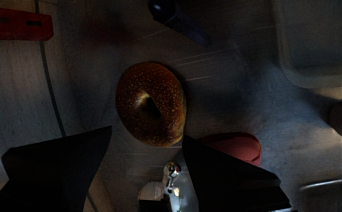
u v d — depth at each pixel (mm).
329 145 138
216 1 150
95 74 237
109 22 205
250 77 158
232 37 154
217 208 84
